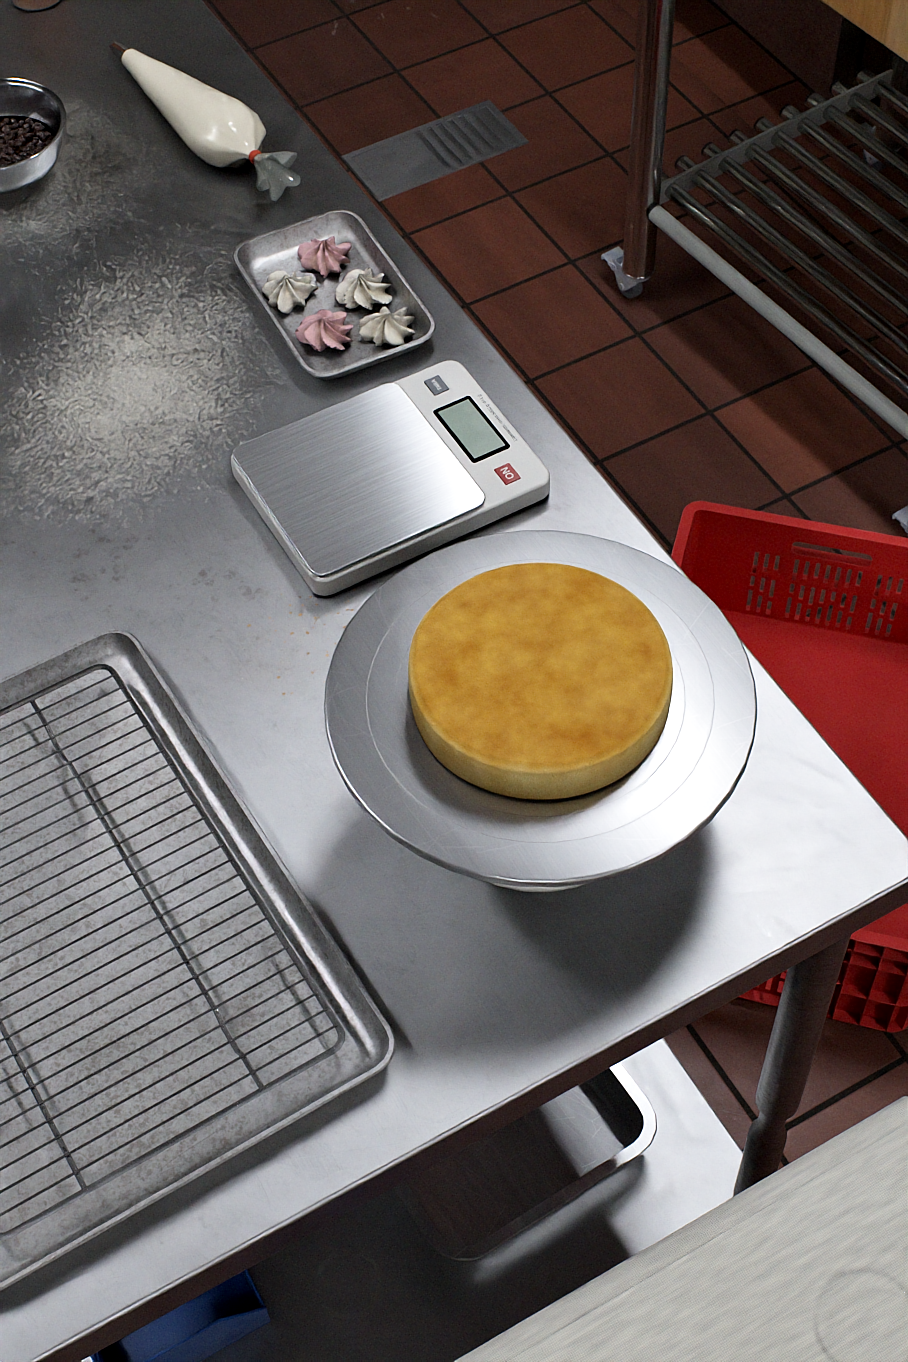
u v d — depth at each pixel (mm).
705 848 1362
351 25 3474
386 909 1340
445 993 1299
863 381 2592
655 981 1300
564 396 2888
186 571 1533
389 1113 1248
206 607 1510
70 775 1416
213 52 1950
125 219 1797
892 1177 1211
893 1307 1162
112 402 1651
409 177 3206
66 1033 1289
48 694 1461
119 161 1849
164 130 1876
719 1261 1182
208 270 1750
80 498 1584
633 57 3390
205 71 1931
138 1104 1256
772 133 2918
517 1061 1267
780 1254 1184
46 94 1820
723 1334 1155
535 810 1235
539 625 1274
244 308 1717
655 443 2824
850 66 3043
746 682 1292
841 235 3088
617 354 2939
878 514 2727
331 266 1727
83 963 1320
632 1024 1281
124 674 1471
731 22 3444
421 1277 1856
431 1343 1817
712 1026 2254
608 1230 1878
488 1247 1806
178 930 1334
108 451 1616
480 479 1552
